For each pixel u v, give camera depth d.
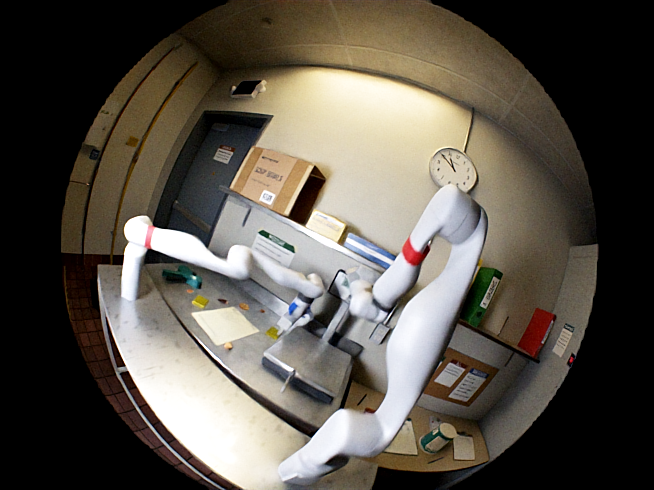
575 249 0.582
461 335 0.938
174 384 0.346
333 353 0.889
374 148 1.098
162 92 1.056
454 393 0.898
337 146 1.154
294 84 1.260
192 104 1.532
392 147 1.071
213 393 0.409
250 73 1.409
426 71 0.844
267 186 0.975
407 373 0.226
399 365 0.236
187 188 1.746
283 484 0.198
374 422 0.229
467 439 0.581
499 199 0.897
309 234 0.893
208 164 1.675
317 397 0.627
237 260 0.610
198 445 0.209
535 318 0.730
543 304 0.761
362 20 0.581
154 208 1.661
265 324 1.004
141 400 0.552
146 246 0.474
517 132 0.775
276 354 0.695
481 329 0.752
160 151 1.529
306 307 0.831
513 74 0.346
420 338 0.232
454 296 0.243
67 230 0.487
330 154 1.163
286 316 0.836
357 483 0.244
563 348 0.397
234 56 1.220
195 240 0.560
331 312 1.134
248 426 0.361
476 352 0.900
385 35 0.666
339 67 1.171
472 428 0.701
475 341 0.909
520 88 0.404
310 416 0.533
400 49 0.749
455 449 0.506
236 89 1.367
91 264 1.029
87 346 0.380
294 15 0.614
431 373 0.222
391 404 0.239
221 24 0.612
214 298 0.960
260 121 1.380
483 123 0.905
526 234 0.836
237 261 0.608
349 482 0.247
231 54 1.178
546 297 0.756
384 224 1.077
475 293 0.811
